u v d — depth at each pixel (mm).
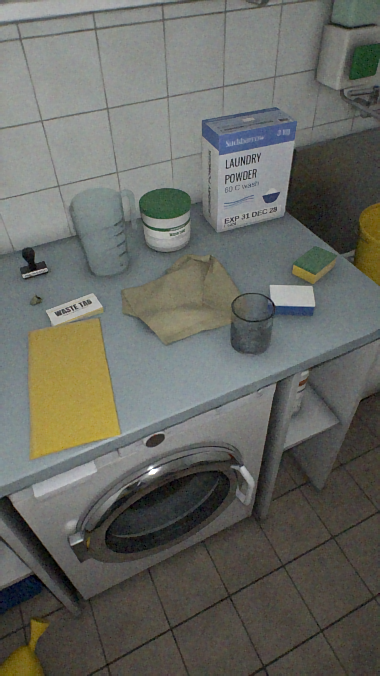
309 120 1253
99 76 946
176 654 1272
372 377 1423
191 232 1158
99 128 1016
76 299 972
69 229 1147
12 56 857
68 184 1069
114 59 937
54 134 982
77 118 981
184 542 1411
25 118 936
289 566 1426
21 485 702
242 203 1119
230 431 1048
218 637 1297
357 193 1510
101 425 746
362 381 1131
